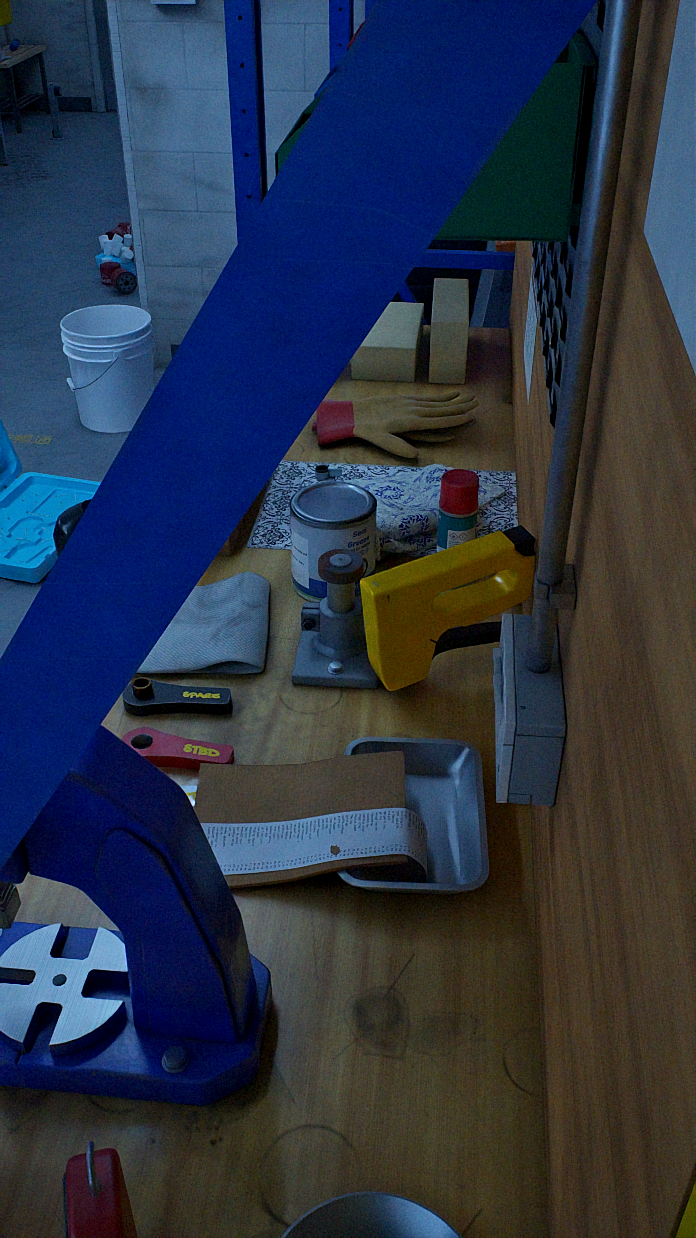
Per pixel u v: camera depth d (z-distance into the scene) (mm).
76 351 3653
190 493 223
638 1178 480
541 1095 847
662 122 576
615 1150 537
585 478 815
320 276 194
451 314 1906
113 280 4934
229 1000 820
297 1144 815
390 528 1462
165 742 1153
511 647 912
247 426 213
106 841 725
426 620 1184
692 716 432
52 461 3635
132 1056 837
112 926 979
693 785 424
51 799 713
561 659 900
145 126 3752
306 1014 905
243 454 217
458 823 1078
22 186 6483
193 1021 833
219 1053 839
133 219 3942
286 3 3489
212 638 1282
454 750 1131
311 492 1381
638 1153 483
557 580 832
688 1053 406
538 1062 870
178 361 207
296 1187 790
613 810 603
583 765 732
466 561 1163
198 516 226
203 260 4001
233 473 220
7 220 5911
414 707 1223
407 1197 784
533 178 822
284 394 208
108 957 892
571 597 823
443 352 1909
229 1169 800
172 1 3480
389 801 1046
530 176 821
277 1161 805
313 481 1648
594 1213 585
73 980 874
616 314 707
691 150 497
